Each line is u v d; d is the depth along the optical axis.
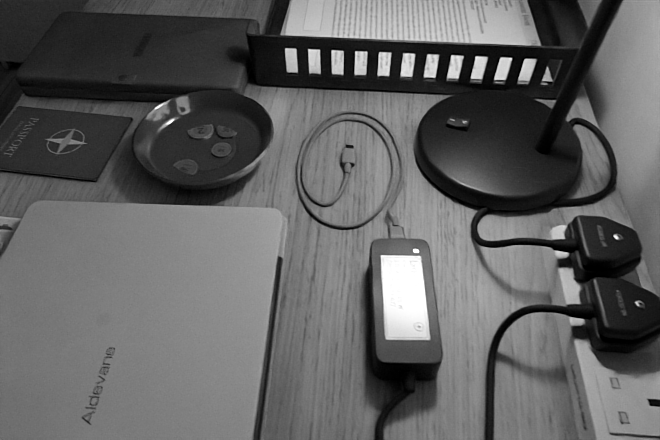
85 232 0.441
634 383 0.351
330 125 0.553
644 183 0.515
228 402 0.352
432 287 0.398
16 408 0.350
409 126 0.553
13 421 0.345
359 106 0.574
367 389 0.378
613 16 0.389
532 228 0.468
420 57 0.548
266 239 0.436
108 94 0.575
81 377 0.363
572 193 0.493
